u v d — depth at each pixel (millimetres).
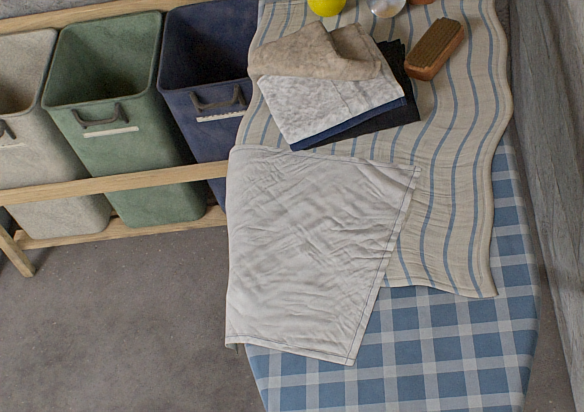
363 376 1007
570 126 1396
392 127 1237
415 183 1170
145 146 2007
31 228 2270
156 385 2073
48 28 2097
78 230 2273
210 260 2279
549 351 1918
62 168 2077
